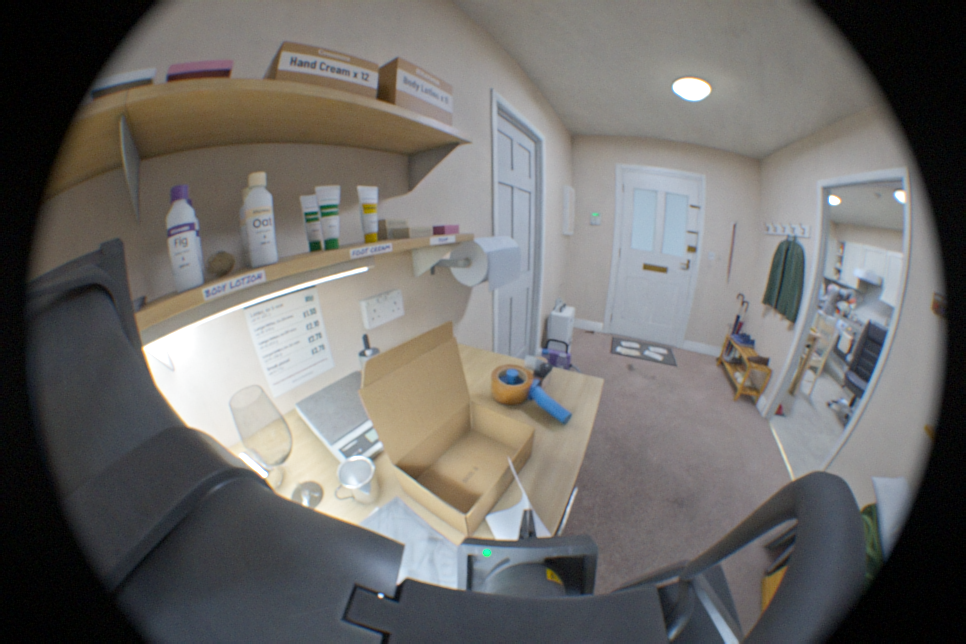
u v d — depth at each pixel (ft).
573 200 8.751
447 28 1.980
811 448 2.601
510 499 1.199
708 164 5.794
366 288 2.340
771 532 1.659
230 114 0.582
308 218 1.402
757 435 3.879
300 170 1.445
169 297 0.564
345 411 1.651
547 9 1.879
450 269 3.468
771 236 4.699
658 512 3.095
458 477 1.335
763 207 4.952
